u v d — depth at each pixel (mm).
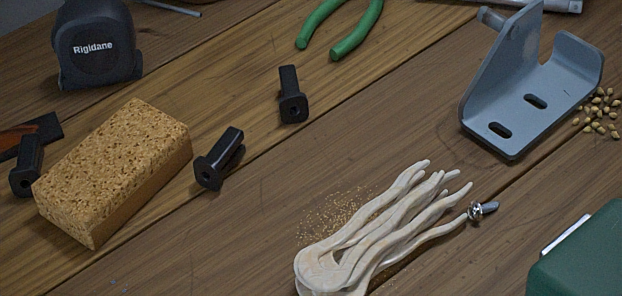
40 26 833
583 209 625
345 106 720
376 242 589
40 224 657
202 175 662
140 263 623
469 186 622
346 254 588
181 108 735
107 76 754
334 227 632
